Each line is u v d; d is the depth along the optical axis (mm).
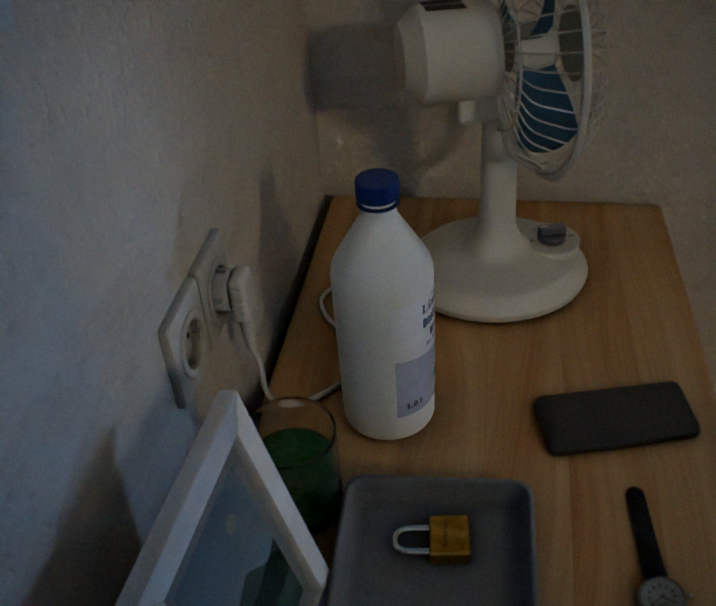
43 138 403
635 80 960
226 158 706
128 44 495
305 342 859
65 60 418
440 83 735
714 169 1012
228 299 688
